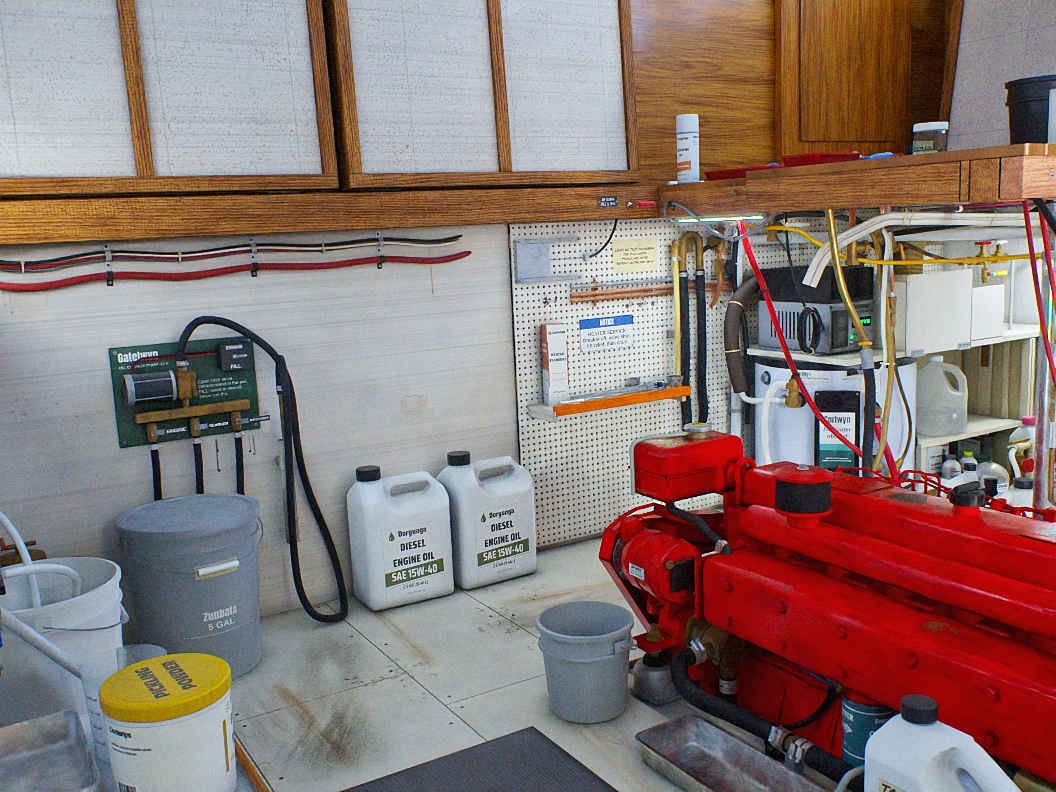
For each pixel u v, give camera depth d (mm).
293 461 2620
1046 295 2013
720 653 2022
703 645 2014
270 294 2536
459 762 1857
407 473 2796
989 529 1656
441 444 2840
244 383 2522
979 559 1657
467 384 2860
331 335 2632
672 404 3238
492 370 2897
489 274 2854
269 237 2517
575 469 3070
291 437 2466
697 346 3263
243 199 2335
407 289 2729
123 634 2449
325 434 2657
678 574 2001
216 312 2472
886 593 1810
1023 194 1730
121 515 2271
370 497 2573
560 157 2790
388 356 2723
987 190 1784
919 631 1579
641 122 3064
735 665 2048
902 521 1785
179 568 2155
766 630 1835
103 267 2326
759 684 2115
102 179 2180
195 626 2188
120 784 1007
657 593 2025
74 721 1165
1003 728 1434
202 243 2435
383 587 2600
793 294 3102
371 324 2687
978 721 1468
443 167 2609
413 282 2735
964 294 3130
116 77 2192
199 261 2436
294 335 2581
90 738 1191
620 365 3111
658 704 2084
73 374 2320
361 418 2704
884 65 3521
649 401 2996
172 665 1069
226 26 2304
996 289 3211
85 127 2167
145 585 2180
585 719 1981
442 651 2358
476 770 1827
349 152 2463
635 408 3168
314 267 2563
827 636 1706
